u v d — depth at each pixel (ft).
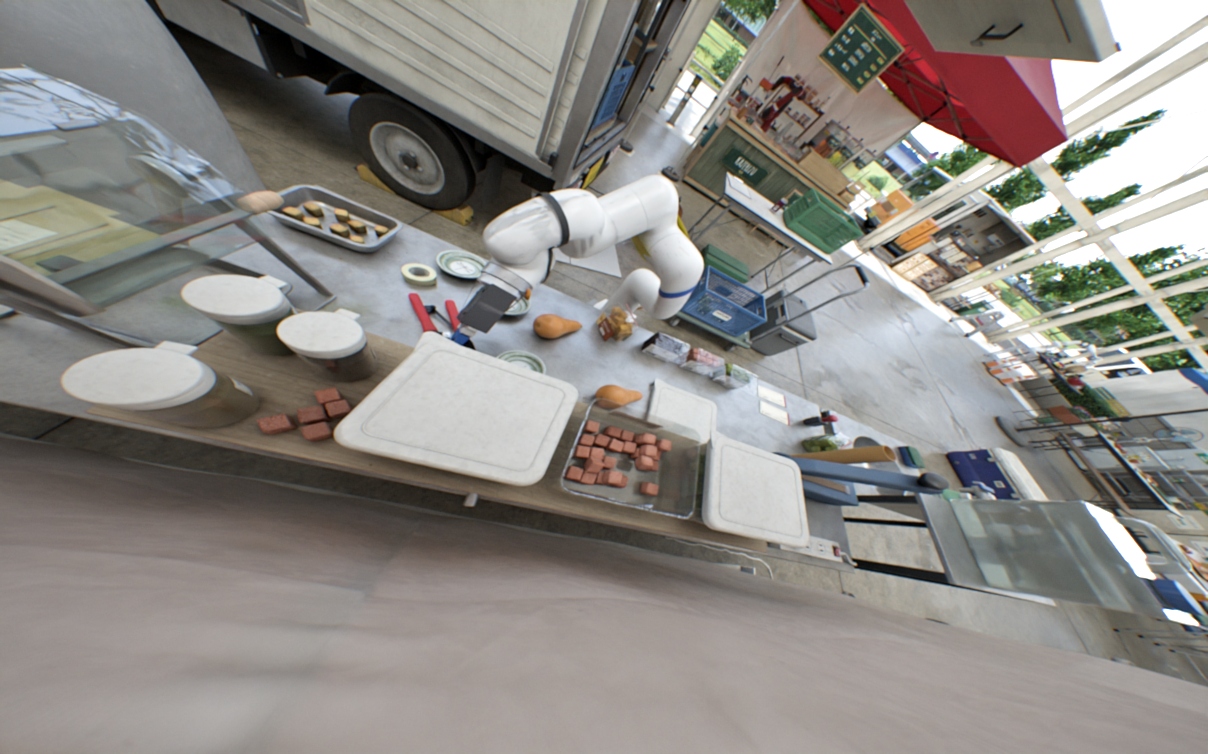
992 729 0.700
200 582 0.573
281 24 3.439
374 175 5.126
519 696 0.415
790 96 13.091
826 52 8.647
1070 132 15.782
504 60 3.388
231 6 3.435
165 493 1.572
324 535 1.344
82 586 0.471
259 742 0.280
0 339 1.037
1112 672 1.846
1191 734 0.756
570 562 1.825
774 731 0.389
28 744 0.241
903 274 25.434
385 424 0.876
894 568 2.244
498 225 1.231
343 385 1.108
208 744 0.276
